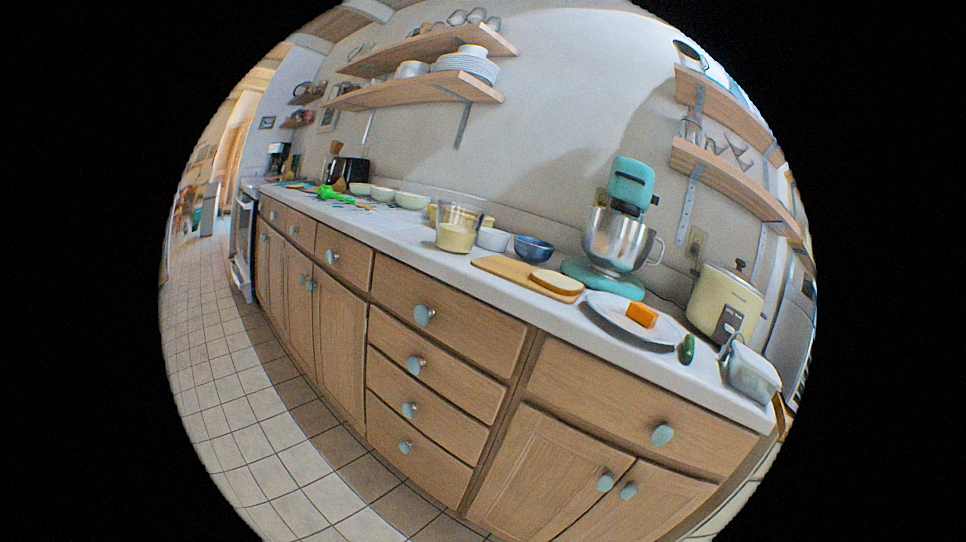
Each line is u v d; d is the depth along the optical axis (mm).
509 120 1104
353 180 1480
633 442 467
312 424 1074
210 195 2289
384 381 823
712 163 511
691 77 443
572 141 993
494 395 616
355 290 851
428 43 934
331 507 726
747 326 489
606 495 510
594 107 906
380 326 778
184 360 801
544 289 567
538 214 1133
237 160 3507
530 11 852
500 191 1198
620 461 484
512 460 626
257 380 1131
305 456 895
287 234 1089
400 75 976
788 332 457
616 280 703
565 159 1027
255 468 670
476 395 642
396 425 845
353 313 859
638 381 451
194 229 2503
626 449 494
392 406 830
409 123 1388
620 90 823
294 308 1162
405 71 963
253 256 1541
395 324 741
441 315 651
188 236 2276
